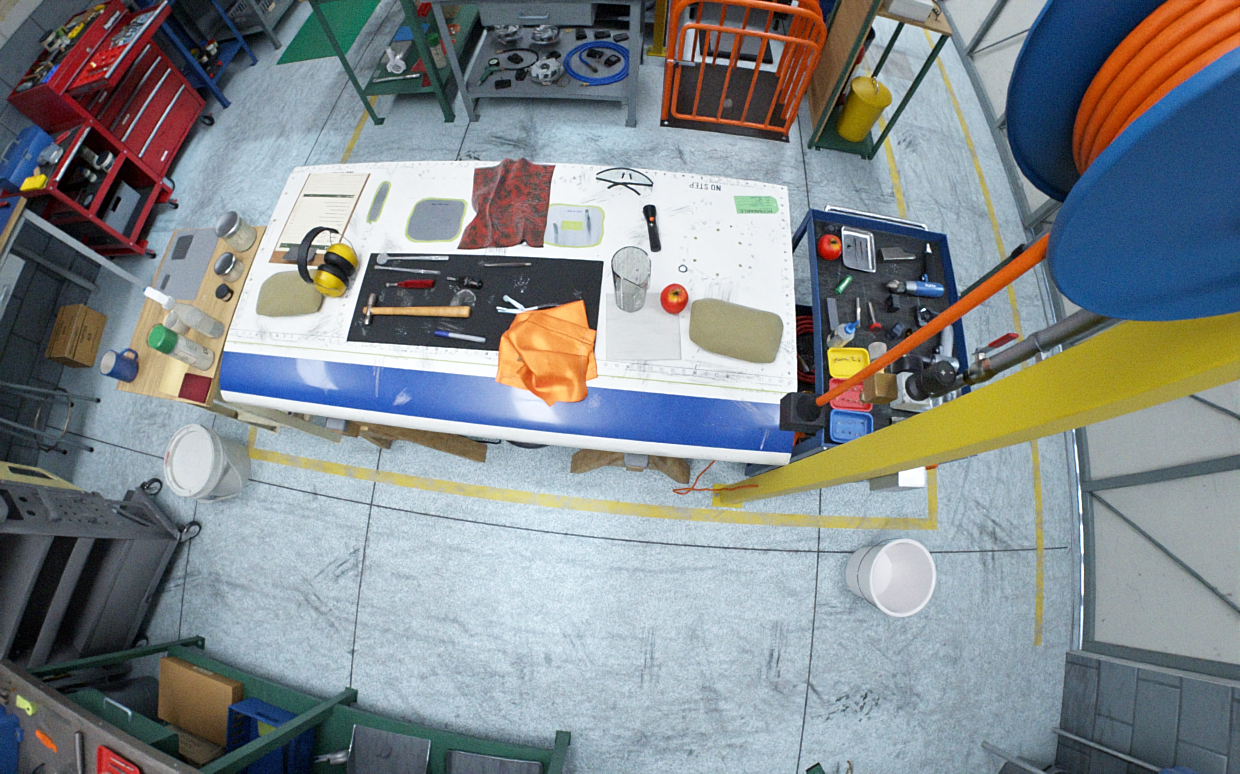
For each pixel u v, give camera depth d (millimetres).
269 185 2264
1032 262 178
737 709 1581
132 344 1135
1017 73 153
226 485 1675
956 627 1648
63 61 1325
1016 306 2080
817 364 1135
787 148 2319
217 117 2466
